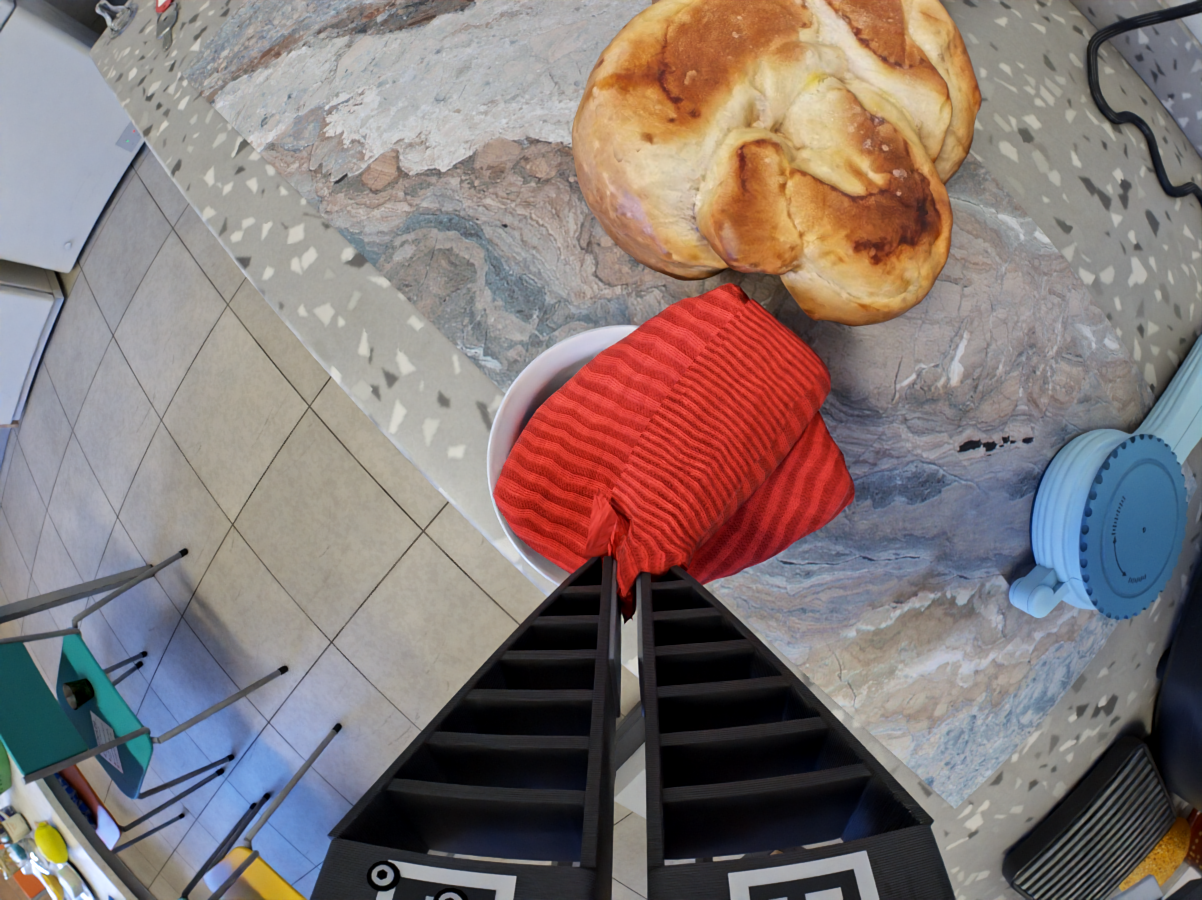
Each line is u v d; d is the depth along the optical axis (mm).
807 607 207
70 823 514
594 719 79
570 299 211
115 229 1249
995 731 199
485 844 73
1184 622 171
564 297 211
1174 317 179
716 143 137
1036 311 190
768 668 88
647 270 207
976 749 200
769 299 203
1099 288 186
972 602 199
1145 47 147
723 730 75
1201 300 175
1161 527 146
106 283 1258
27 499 1360
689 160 137
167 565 1165
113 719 805
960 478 198
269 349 1190
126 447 1264
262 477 1206
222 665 1255
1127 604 150
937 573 200
